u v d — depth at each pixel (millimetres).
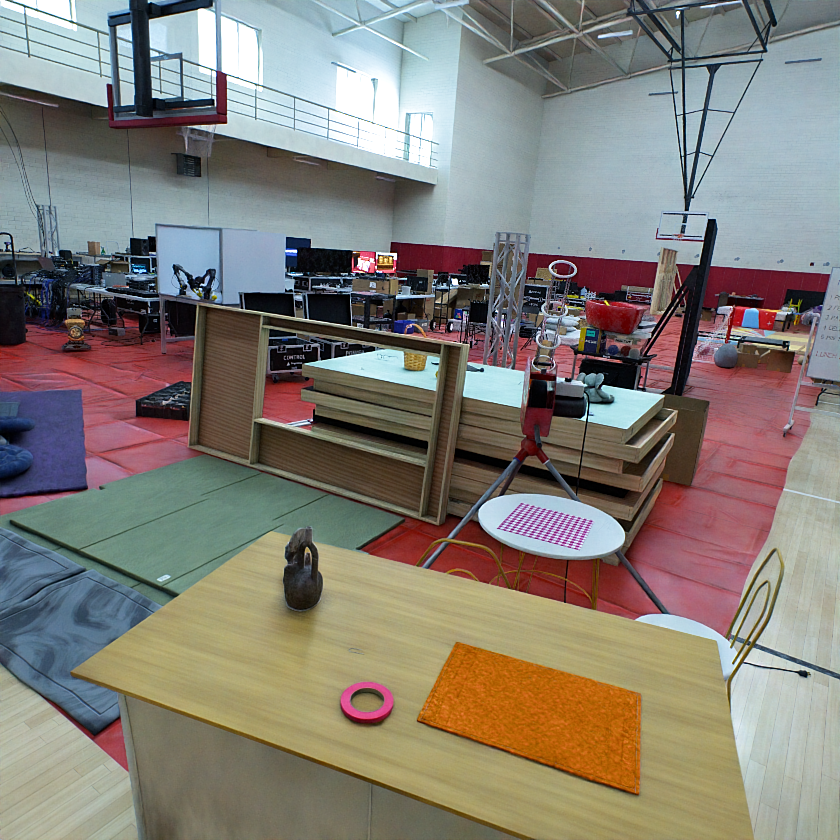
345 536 3890
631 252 30085
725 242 27780
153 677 1442
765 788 2293
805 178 25780
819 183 25551
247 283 8472
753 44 25667
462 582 1950
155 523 3807
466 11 24417
